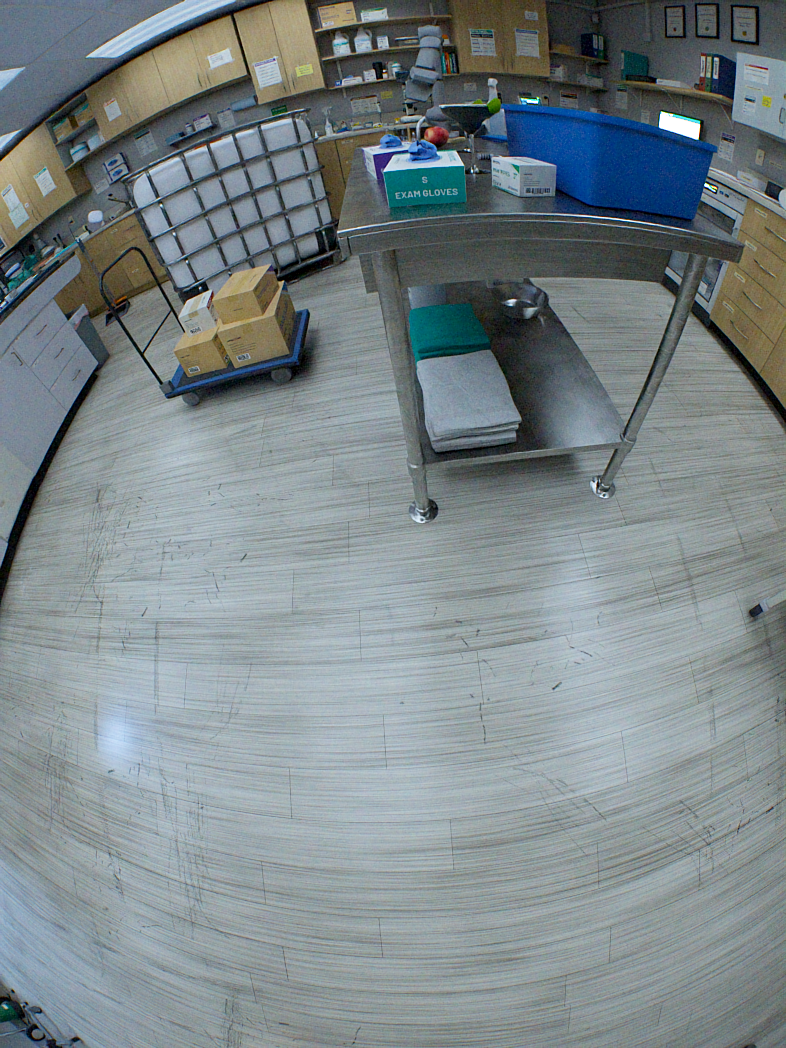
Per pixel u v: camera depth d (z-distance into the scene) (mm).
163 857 705
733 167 1113
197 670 1044
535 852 661
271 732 926
